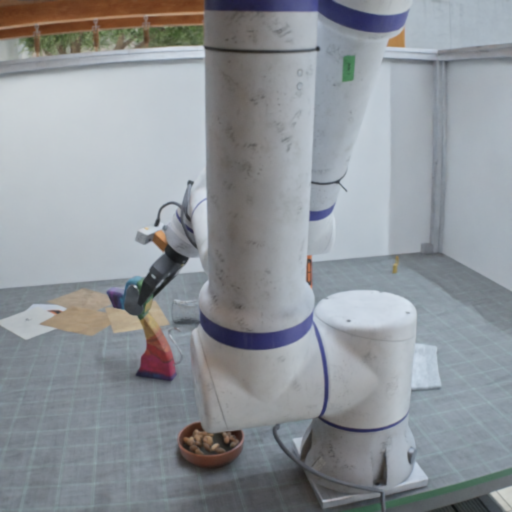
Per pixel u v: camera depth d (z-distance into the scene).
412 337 0.812
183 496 0.863
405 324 0.790
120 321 1.590
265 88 0.590
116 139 1.848
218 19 0.574
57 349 1.411
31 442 0.999
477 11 12.371
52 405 1.137
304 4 0.567
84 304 1.725
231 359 0.735
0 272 1.876
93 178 1.865
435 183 2.100
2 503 0.818
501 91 1.666
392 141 2.052
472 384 1.175
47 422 1.071
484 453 0.929
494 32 12.597
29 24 4.141
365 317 0.802
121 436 1.033
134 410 1.127
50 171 1.827
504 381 1.174
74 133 1.812
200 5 4.351
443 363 1.282
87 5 4.165
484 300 1.660
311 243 1.012
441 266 2.006
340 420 0.827
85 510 0.819
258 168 0.629
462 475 0.876
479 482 0.870
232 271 0.694
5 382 1.229
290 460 0.956
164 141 1.884
